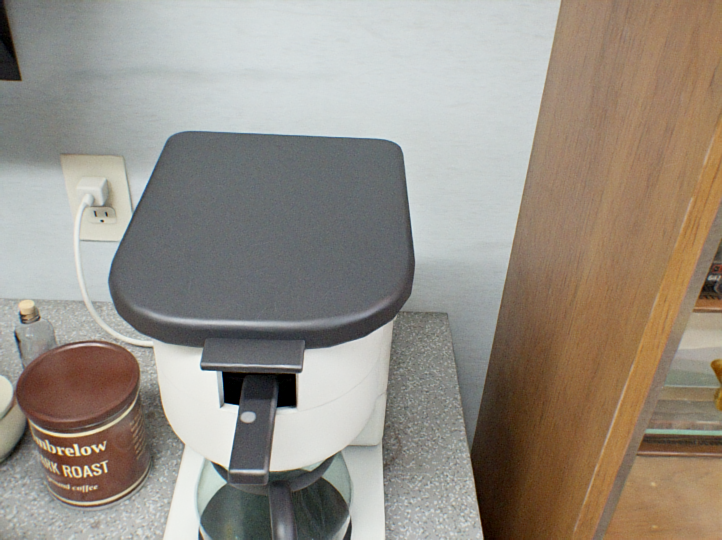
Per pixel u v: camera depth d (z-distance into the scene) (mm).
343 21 759
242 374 483
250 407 450
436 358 906
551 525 716
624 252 558
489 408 1016
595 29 641
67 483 685
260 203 527
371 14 755
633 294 539
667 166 490
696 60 455
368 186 554
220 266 464
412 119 823
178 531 650
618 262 570
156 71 787
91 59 779
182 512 665
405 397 850
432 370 888
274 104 811
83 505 701
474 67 789
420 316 969
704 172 445
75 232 800
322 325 428
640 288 527
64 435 647
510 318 913
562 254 712
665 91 497
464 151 846
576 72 689
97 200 840
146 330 433
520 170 861
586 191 649
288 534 513
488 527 995
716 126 429
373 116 820
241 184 547
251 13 753
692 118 458
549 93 776
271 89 801
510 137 837
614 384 569
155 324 426
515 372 878
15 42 768
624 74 571
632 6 560
